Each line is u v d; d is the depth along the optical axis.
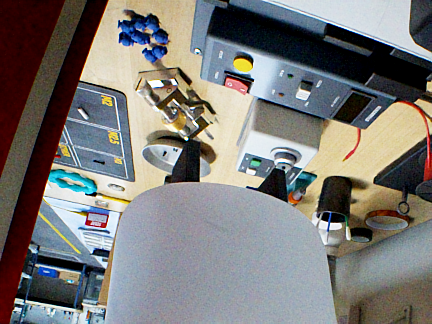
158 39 0.397
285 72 0.362
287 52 0.349
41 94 0.294
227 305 0.106
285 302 0.115
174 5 0.362
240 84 0.381
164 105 0.465
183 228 0.115
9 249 0.294
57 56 0.304
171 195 0.121
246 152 0.514
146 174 0.778
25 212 0.299
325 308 0.128
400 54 0.314
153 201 0.121
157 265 0.110
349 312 0.975
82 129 0.627
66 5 0.298
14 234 0.296
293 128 0.479
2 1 0.270
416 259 0.800
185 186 0.124
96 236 1.369
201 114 0.505
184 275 0.109
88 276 8.219
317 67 0.355
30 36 0.267
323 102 0.396
